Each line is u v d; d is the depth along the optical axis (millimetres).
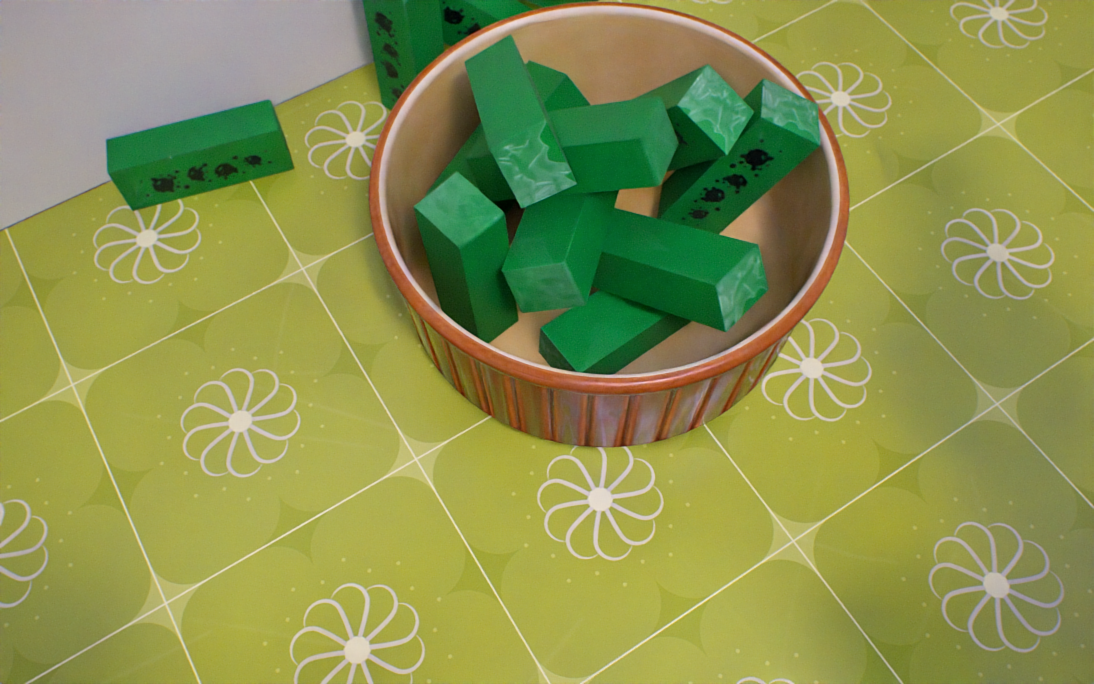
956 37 593
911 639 422
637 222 457
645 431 443
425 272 505
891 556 440
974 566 437
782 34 596
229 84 542
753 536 445
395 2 483
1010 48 588
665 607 430
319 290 512
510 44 438
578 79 527
